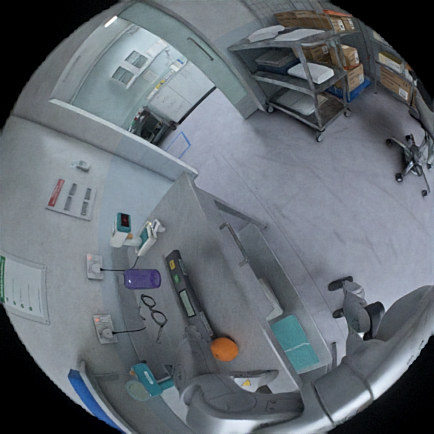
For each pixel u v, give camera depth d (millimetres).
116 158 1128
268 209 1246
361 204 786
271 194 1258
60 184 499
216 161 1758
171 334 330
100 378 141
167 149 2728
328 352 485
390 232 593
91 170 796
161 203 567
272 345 223
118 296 518
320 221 970
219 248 357
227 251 367
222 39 635
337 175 936
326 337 682
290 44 334
